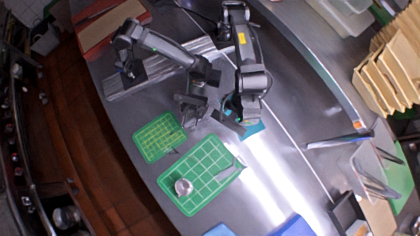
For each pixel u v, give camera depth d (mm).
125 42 491
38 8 1628
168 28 1000
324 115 872
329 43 506
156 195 777
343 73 479
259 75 419
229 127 568
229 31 849
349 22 455
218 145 834
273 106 883
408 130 1473
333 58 491
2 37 1060
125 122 861
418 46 295
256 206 765
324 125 859
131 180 1567
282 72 930
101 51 969
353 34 444
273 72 929
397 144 803
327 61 487
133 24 491
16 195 701
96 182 1549
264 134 849
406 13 282
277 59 949
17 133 1000
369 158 706
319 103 888
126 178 1570
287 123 862
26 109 1235
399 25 328
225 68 932
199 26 1001
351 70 483
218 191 782
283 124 860
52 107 1743
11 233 593
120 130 851
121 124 858
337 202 715
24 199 778
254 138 844
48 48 1880
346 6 418
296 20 525
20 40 1506
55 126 1685
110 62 947
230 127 567
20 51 1387
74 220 1233
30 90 1404
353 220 718
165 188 784
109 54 961
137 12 982
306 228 685
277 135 847
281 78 921
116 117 867
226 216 755
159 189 784
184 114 742
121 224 1452
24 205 748
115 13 988
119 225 1448
